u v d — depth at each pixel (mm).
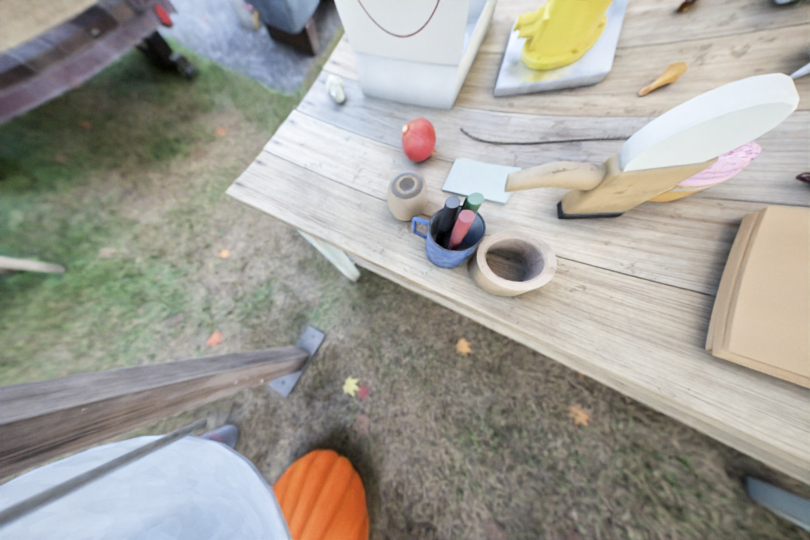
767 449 295
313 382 1036
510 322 331
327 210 459
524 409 907
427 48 438
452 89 478
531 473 855
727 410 286
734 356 289
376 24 439
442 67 458
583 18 438
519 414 900
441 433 901
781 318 295
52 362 1251
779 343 287
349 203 459
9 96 1183
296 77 1913
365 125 534
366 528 752
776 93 239
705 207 362
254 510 233
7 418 378
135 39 1348
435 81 479
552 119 457
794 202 353
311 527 656
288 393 1033
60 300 1367
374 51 484
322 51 1976
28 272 1430
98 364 1218
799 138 380
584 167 304
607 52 465
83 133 1834
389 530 848
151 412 521
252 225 1434
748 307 300
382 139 512
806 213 329
